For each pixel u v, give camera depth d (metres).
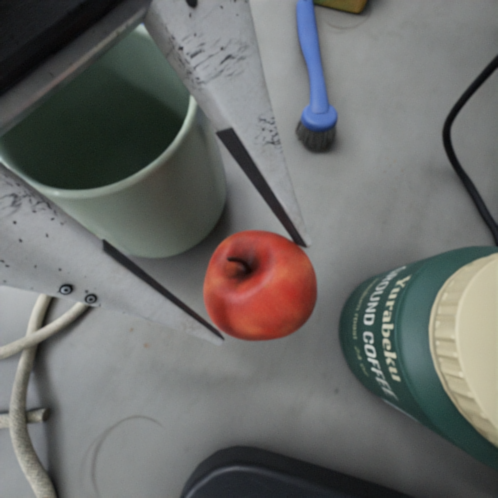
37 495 0.240
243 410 0.260
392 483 0.240
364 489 0.217
